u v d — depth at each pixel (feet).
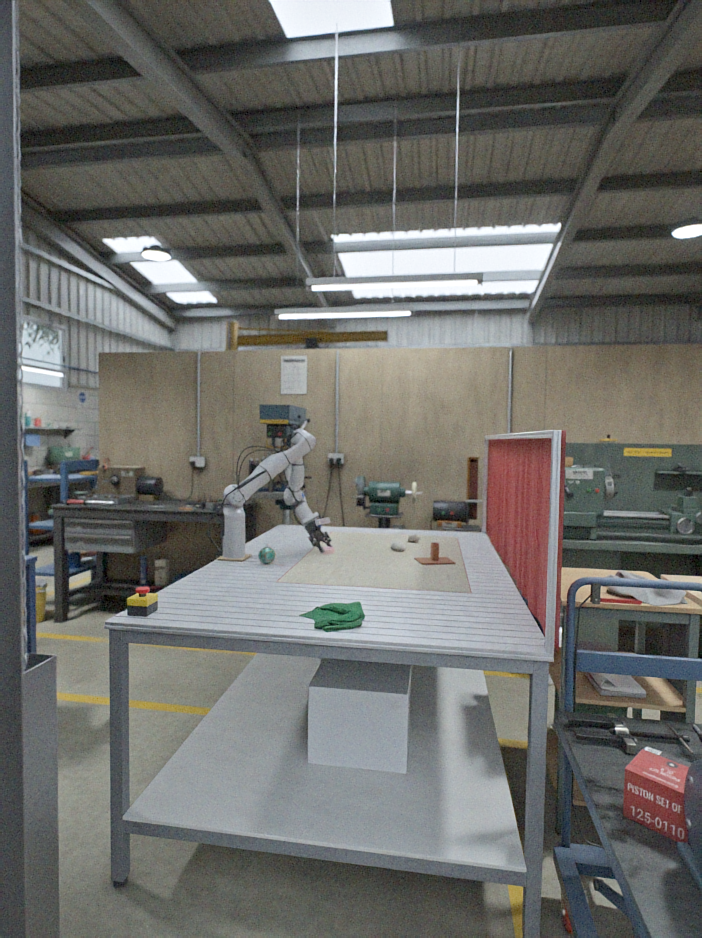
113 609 14.313
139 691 9.735
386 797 5.791
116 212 22.671
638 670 5.331
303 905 5.318
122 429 14.867
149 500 14.162
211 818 5.433
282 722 7.291
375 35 12.675
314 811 5.557
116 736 5.418
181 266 27.956
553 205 21.434
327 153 18.830
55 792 3.409
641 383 12.594
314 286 12.624
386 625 5.360
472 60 13.957
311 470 14.016
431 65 14.325
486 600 6.248
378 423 13.670
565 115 16.322
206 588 6.579
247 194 21.512
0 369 2.585
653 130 17.100
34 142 18.145
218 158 19.404
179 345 34.184
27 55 13.623
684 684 6.090
